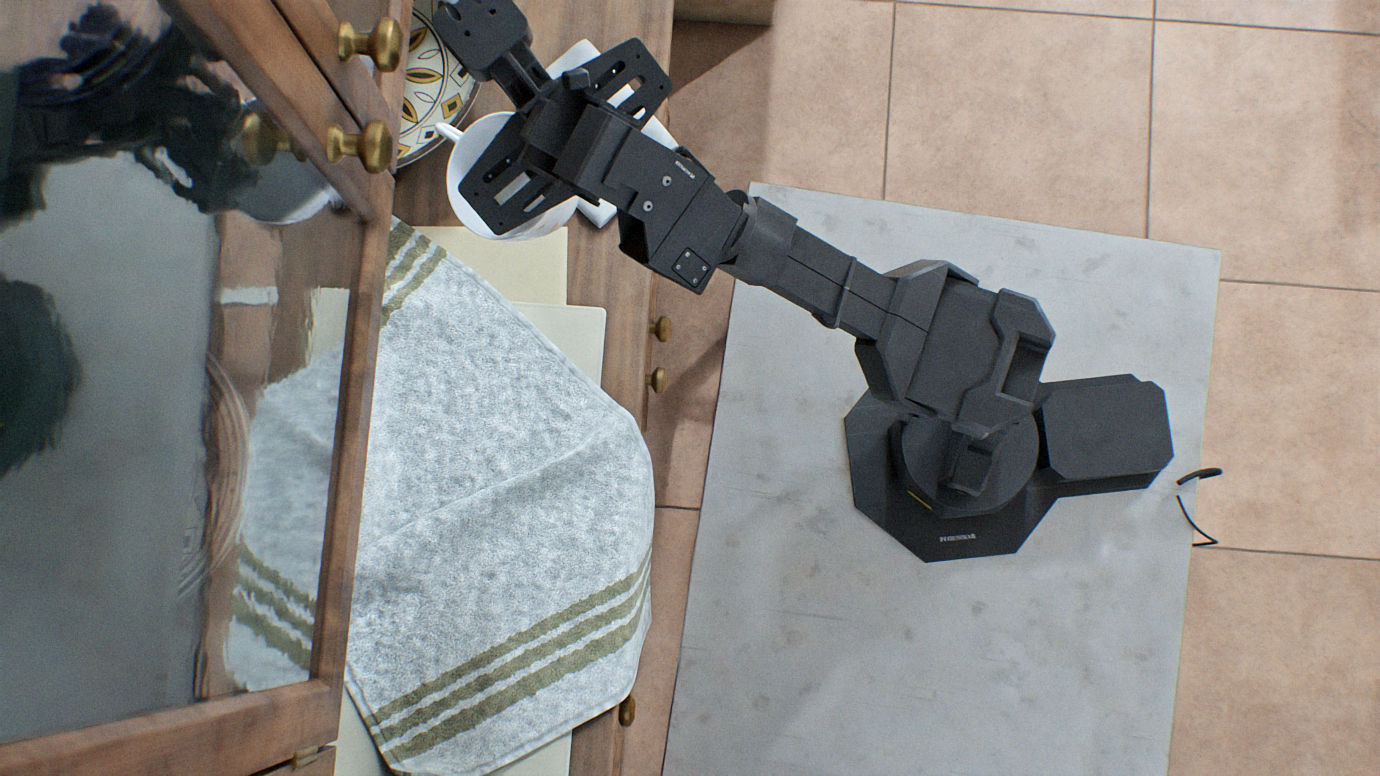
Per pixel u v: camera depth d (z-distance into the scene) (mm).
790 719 1421
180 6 644
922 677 1426
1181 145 2353
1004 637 1431
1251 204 2339
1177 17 2381
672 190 883
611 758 1369
